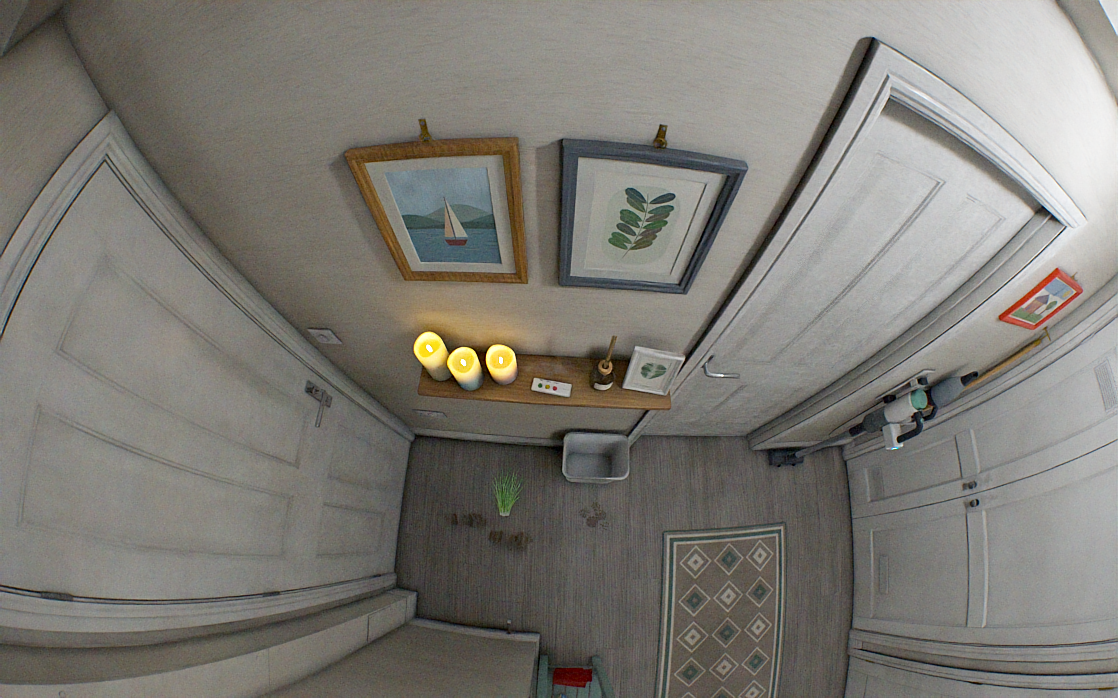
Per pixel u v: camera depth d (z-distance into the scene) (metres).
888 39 0.229
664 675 1.484
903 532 1.356
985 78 0.191
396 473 1.846
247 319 0.793
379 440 1.653
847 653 1.412
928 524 1.192
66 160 0.191
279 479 0.921
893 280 0.736
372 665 0.922
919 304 0.790
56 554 0.170
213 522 0.625
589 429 1.757
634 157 0.457
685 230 0.586
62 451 0.242
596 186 0.521
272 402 0.914
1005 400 0.847
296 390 1.031
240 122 0.378
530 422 1.701
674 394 1.239
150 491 0.448
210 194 0.494
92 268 0.313
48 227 0.193
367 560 1.445
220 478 0.678
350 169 0.494
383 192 0.533
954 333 0.732
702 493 1.956
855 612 1.510
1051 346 0.599
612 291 0.768
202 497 0.604
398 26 0.303
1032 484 0.620
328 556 1.146
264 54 0.293
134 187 0.370
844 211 0.588
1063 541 0.376
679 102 0.389
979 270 0.598
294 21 0.266
